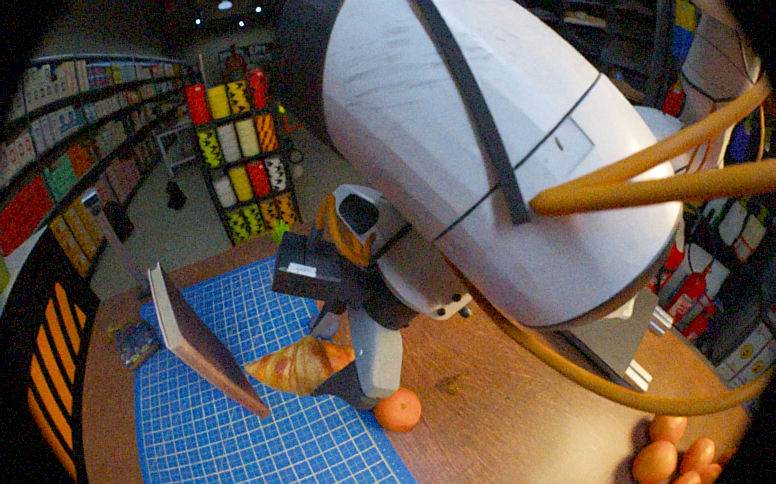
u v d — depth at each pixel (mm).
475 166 60
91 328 430
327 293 166
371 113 68
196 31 6314
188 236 1983
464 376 398
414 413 319
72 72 1051
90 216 1582
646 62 967
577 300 60
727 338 684
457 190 66
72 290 390
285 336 454
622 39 992
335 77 68
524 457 278
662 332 387
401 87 61
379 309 189
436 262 156
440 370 409
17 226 528
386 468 281
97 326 391
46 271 288
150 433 251
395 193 84
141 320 374
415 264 160
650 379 296
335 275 164
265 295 531
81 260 1325
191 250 1833
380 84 63
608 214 50
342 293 180
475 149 59
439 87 57
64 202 1420
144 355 354
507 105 53
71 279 397
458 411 351
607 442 261
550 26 1379
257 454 278
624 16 890
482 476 265
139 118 3091
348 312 219
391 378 173
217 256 630
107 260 1669
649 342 391
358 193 183
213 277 568
